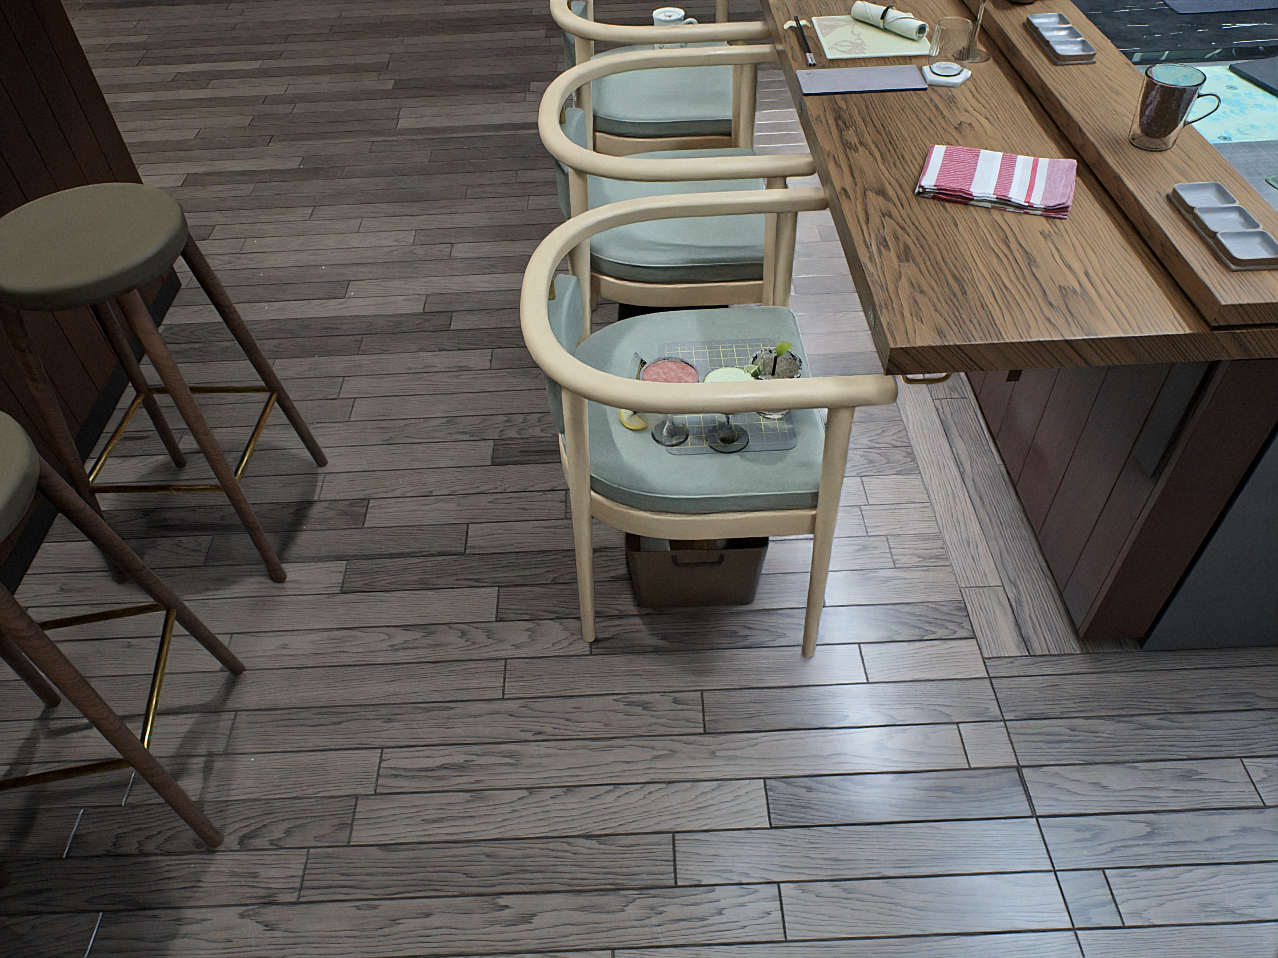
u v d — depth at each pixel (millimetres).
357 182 3154
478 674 1784
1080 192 1479
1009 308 1274
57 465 2096
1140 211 1367
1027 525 1991
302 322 2604
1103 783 1587
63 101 2181
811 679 1749
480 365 2441
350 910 1488
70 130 2203
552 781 1627
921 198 1484
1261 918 1428
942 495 2060
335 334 2560
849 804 1578
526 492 2115
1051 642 1786
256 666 1816
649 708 1720
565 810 1590
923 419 2233
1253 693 1694
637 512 1542
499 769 1646
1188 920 1430
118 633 1884
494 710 1729
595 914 1469
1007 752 1633
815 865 1509
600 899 1485
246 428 2303
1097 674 1734
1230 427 1350
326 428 2292
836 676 1752
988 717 1681
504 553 1996
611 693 1745
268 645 1850
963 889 1474
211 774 1661
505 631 1851
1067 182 1466
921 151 1592
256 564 2000
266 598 1931
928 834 1538
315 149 3335
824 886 1486
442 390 2376
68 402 2147
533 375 2404
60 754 1700
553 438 2236
